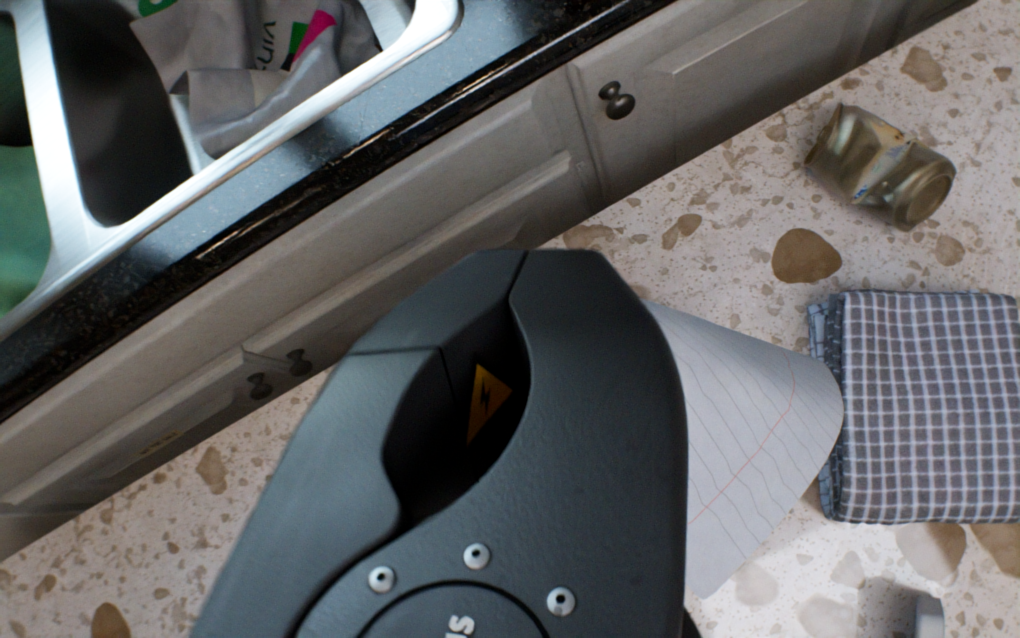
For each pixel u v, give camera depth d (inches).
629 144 28.86
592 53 22.08
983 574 18.56
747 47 25.78
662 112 27.90
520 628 3.02
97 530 26.57
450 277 5.62
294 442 4.12
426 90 20.37
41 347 22.36
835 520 18.11
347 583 3.33
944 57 21.90
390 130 20.44
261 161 21.40
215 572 24.82
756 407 8.42
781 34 26.00
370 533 3.54
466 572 3.28
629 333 4.52
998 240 20.34
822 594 19.66
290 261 24.65
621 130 27.38
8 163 31.70
